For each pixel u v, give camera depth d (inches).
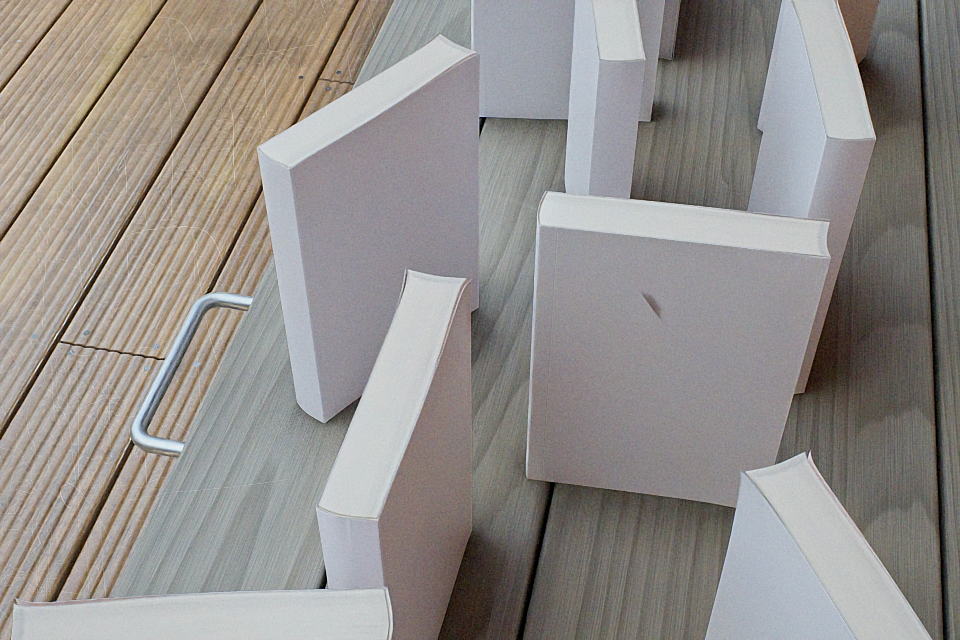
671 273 22.75
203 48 76.96
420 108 25.50
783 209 27.93
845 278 32.09
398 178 26.14
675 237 22.22
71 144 70.63
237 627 16.97
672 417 25.57
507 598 25.75
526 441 28.51
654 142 35.82
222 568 26.23
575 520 27.06
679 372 24.58
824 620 17.62
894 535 26.79
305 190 24.14
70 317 61.84
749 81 37.81
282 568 26.23
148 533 26.81
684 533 26.83
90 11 79.75
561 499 27.43
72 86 74.45
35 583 51.30
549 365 25.03
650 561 26.36
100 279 63.33
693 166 35.10
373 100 24.92
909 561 26.35
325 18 79.32
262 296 31.63
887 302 31.51
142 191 67.97
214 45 77.17
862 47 38.02
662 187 34.49
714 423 25.49
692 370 24.48
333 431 28.70
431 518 22.07
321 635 16.89
